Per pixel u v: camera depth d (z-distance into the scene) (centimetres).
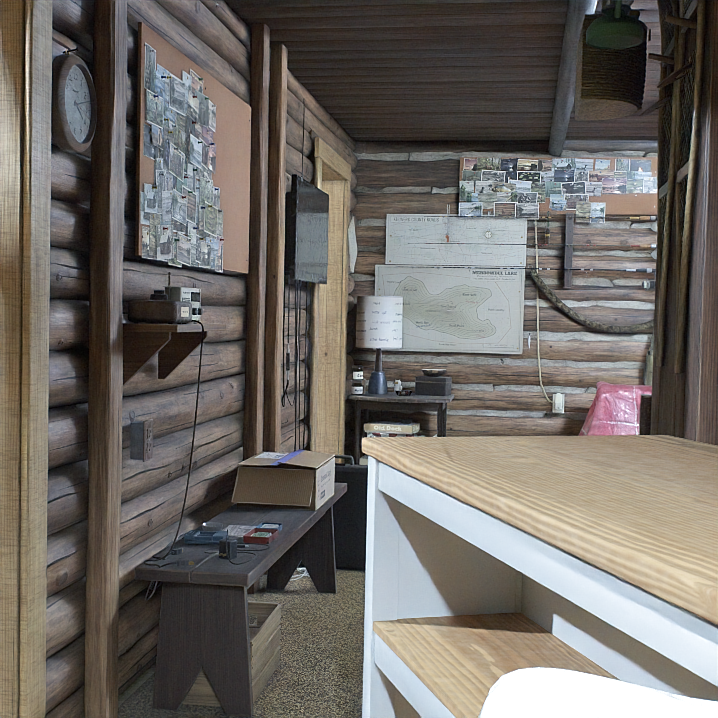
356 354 699.7
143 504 319.5
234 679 296.7
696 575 93.5
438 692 156.6
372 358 697.8
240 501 371.9
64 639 262.9
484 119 607.7
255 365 421.8
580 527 114.1
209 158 361.8
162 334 283.9
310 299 520.5
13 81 229.5
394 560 191.3
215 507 397.7
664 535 110.8
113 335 271.5
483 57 463.7
